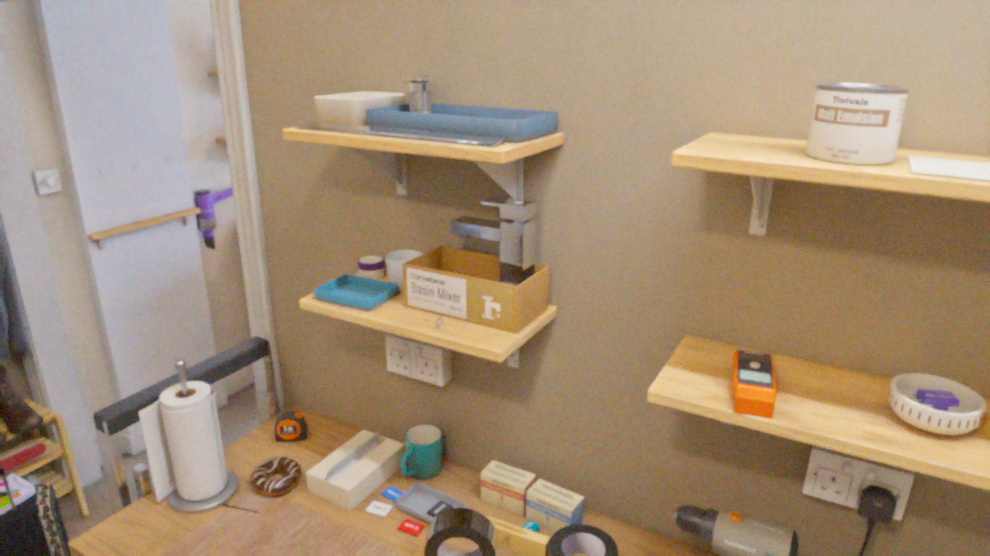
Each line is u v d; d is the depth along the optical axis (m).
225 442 2.996
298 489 1.389
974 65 0.818
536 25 1.089
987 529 0.975
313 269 1.527
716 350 1.064
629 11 1.009
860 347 0.991
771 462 1.117
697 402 0.913
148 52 2.630
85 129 2.466
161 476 1.318
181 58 2.827
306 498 1.362
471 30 1.149
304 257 1.530
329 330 1.563
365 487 1.360
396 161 1.295
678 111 1.019
